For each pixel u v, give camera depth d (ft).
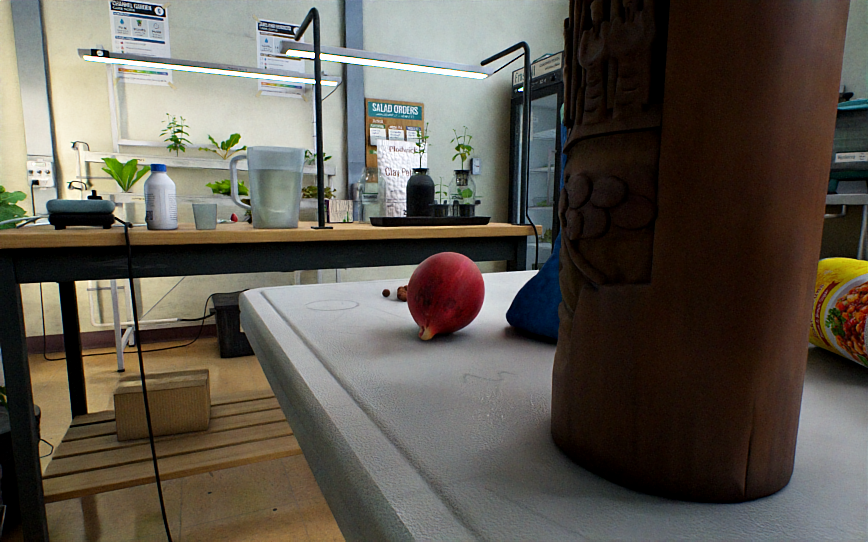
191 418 4.531
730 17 0.568
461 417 0.914
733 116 0.581
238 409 5.066
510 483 0.696
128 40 9.644
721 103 0.581
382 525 0.622
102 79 9.558
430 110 12.385
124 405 4.335
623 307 0.660
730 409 0.629
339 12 11.204
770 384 0.632
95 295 9.944
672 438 0.647
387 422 0.891
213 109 10.404
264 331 1.556
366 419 0.910
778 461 0.660
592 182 0.692
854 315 1.101
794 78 0.576
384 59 4.838
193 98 10.228
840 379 1.117
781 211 0.598
